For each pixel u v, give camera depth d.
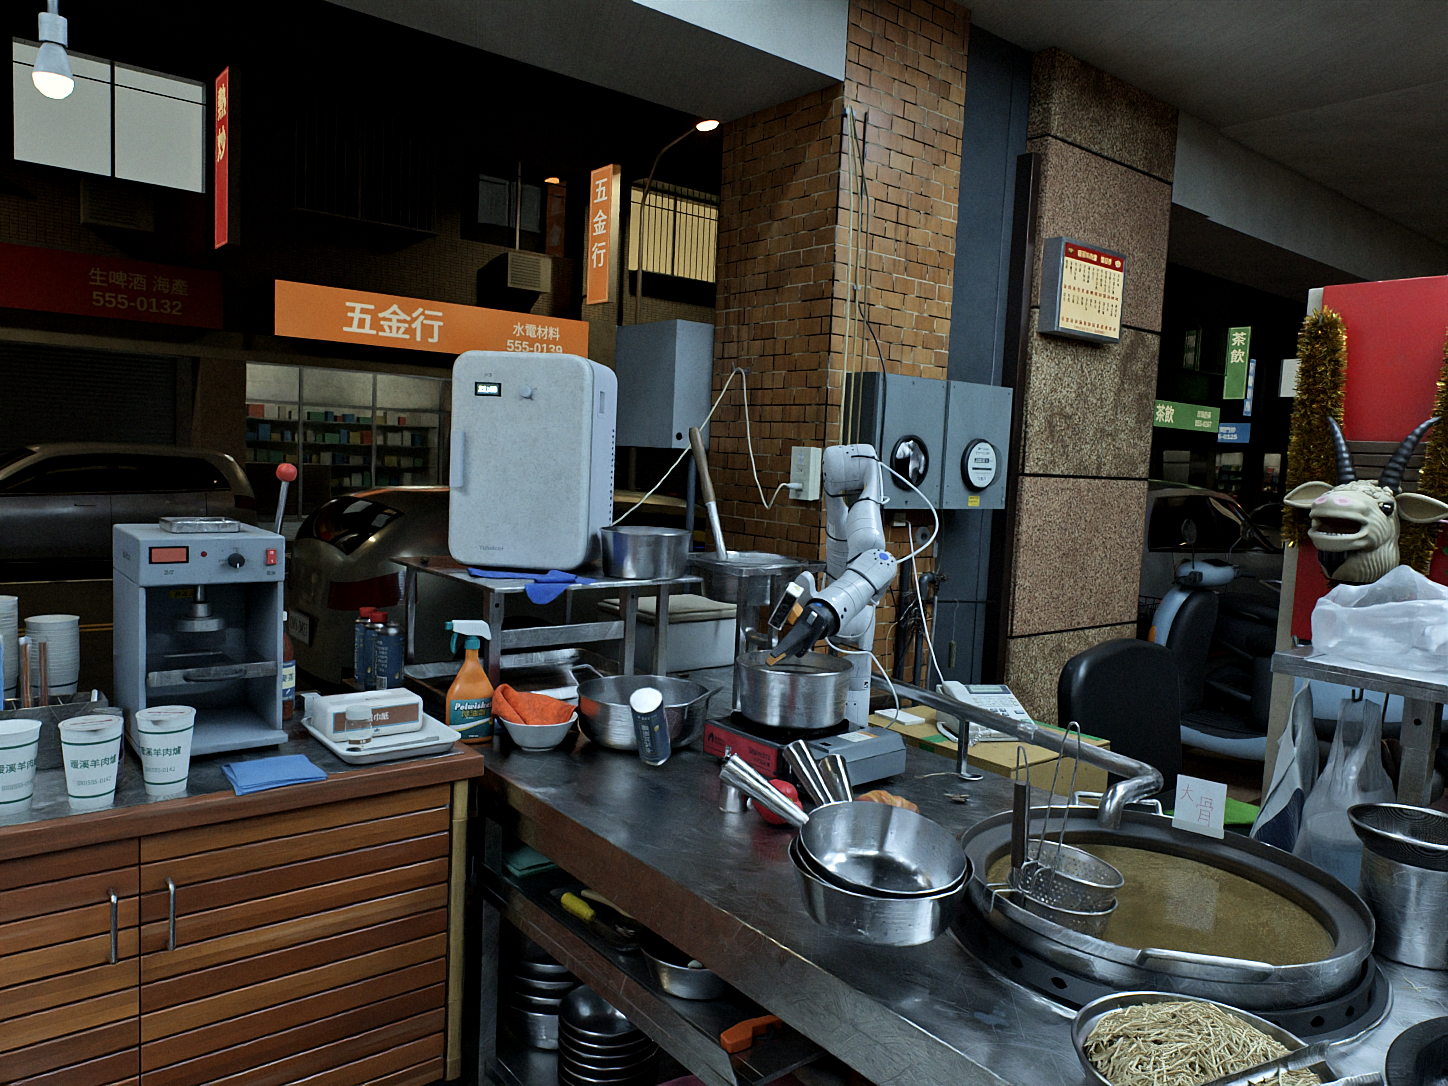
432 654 5.394
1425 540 2.258
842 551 2.143
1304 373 2.445
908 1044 1.204
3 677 1.911
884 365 3.311
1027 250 3.714
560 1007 2.022
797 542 3.277
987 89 3.596
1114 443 4.173
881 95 3.187
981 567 3.836
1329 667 1.652
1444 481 2.218
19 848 1.547
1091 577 4.160
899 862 1.474
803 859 1.413
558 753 2.183
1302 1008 1.209
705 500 2.881
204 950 1.747
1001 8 3.388
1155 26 3.470
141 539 1.823
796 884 1.574
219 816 1.723
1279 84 3.929
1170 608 4.941
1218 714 5.029
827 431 3.177
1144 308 4.218
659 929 1.627
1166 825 1.700
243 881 1.777
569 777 2.029
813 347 3.204
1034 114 3.739
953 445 3.352
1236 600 5.417
